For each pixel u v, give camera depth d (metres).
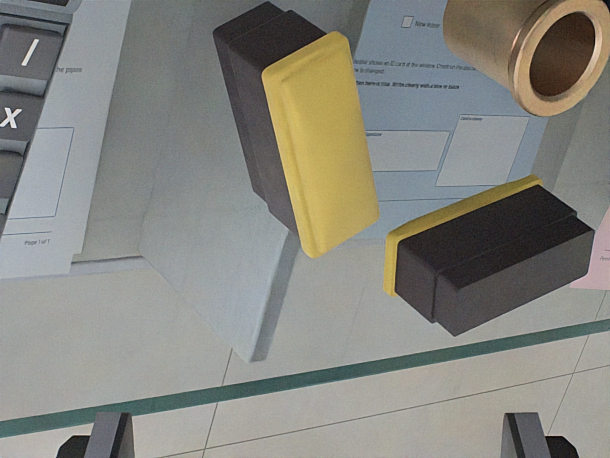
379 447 2.196
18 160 0.430
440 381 2.202
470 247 0.562
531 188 0.598
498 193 0.591
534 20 0.496
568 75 0.532
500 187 0.594
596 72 0.530
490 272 0.551
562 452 0.269
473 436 2.345
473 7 0.521
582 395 2.497
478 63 0.528
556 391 2.434
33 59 0.414
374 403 2.127
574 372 2.438
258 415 1.977
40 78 0.419
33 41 0.411
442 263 0.553
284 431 2.031
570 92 0.528
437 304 0.557
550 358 2.365
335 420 2.090
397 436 2.210
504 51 0.509
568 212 0.583
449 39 0.537
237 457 1.997
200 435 1.924
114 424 0.272
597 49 0.525
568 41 0.535
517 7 0.508
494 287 0.555
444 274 0.549
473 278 0.547
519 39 0.499
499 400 2.336
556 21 0.538
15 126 0.421
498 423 2.372
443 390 2.220
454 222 0.576
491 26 0.514
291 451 2.065
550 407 2.450
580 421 2.543
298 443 2.065
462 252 0.559
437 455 2.309
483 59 0.523
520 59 0.499
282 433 2.030
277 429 2.019
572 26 0.531
